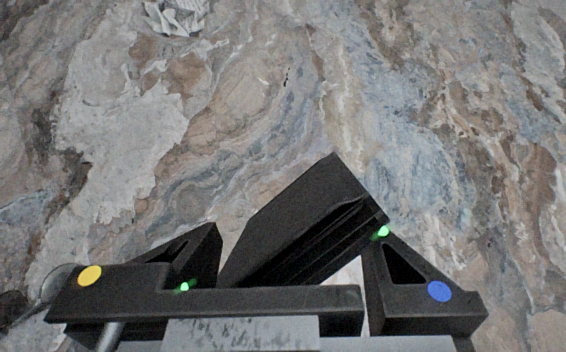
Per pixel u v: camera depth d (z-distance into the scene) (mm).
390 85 524
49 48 547
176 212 429
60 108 496
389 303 99
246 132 482
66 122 485
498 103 511
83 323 89
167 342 75
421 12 597
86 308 81
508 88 524
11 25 568
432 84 526
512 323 378
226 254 406
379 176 455
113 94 508
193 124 487
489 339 370
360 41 564
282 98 510
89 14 582
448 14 595
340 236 120
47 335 366
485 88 524
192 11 540
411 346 74
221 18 583
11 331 367
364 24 581
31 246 407
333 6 600
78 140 472
